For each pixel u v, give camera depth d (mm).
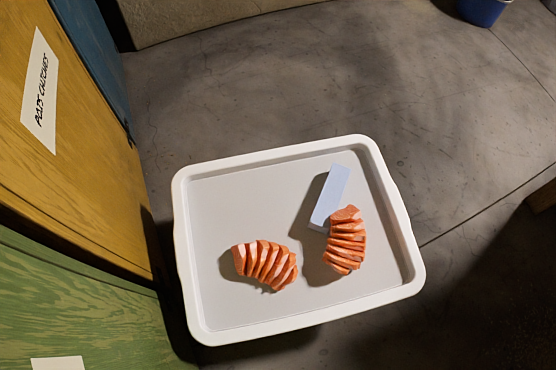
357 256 514
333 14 1206
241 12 1154
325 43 1116
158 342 458
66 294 265
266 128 938
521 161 879
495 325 658
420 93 1004
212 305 522
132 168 732
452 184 846
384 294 501
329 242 534
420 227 790
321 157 650
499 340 639
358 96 994
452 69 1066
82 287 303
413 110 969
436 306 695
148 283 576
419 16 1222
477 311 680
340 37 1134
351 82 1023
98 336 291
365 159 647
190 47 1118
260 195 619
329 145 636
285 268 519
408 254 534
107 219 457
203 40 1135
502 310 674
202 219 596
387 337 669
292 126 940
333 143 638
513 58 1124
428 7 1264
